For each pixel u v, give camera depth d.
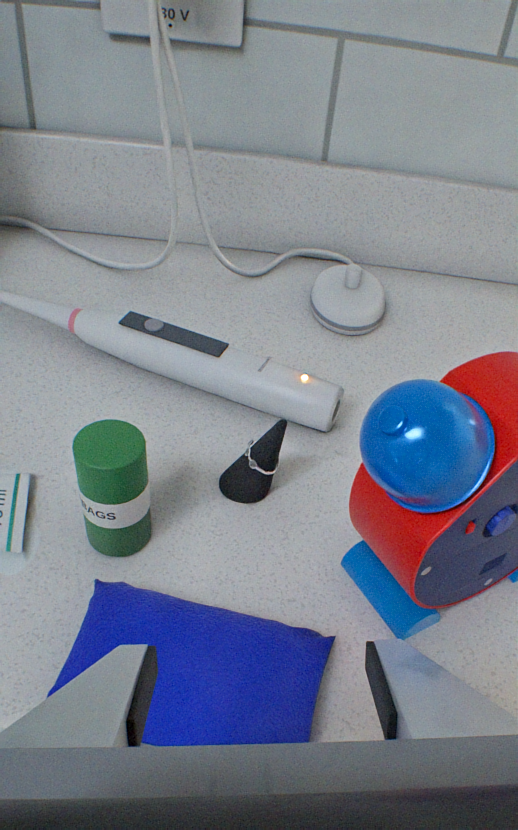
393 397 0.250
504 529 0.301
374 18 0.418
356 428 0.421
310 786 0.095
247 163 0.482
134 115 0.466
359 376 0.452
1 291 0.438
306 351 0.462
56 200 0.504
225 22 0.414
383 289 0.492
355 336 0.479
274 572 0.349
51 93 0.455
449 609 0.347
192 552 0.350
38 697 0.294
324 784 0.095
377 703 0.158
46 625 0.316
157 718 0.280
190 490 0.376
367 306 0.473
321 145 0.479
